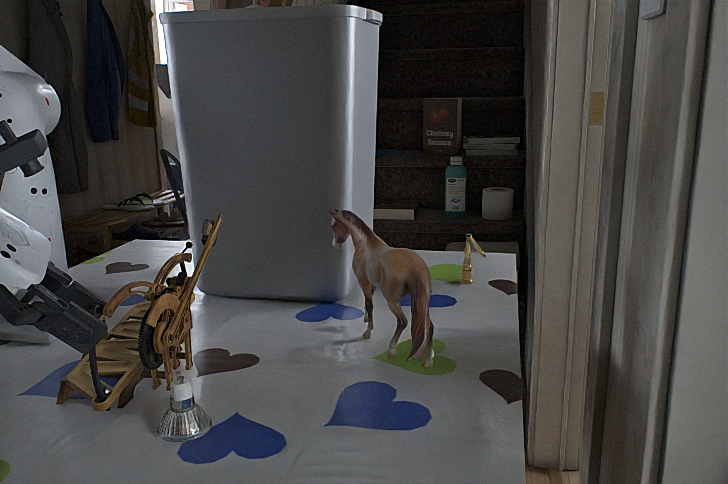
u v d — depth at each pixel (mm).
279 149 869
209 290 953
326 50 822
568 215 1682
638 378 588
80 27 3233
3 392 676
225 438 582
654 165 555
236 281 936
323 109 842
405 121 2660
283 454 555
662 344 535
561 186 1667
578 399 1802
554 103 1620
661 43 602
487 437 575
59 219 875
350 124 858
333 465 538
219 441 577
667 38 527
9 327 819
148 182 3926
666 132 521
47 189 845
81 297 590
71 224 3211
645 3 633
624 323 722
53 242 860
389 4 3185
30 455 561
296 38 826
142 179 3856
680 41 490
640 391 579
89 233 3359
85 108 3293
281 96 849
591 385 840
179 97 886
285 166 873
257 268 922
